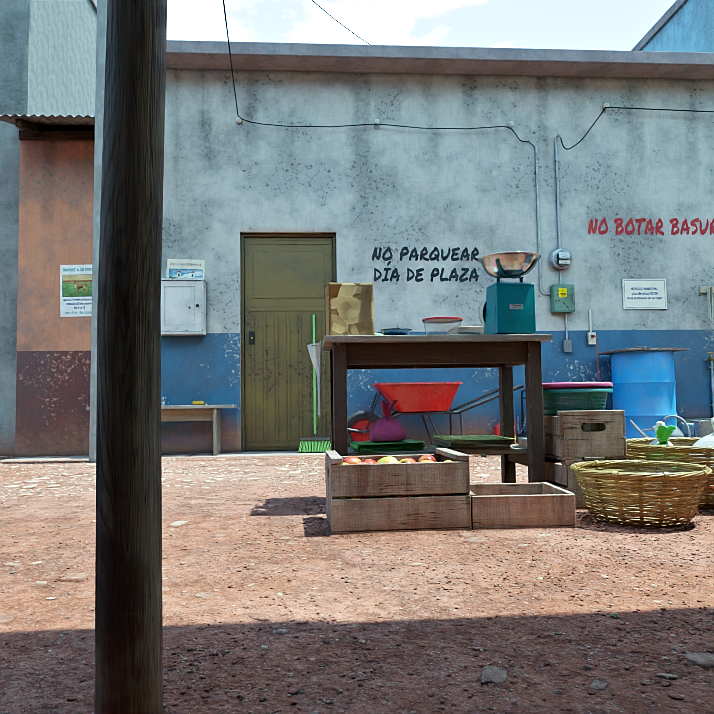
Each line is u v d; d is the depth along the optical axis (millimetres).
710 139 6557
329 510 2362
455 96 6402
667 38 8571
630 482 2232
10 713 972
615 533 2193
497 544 2066
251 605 1472
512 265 2763
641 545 2015
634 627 1291
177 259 6111
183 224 6138
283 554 1975
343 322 2717
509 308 2780
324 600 1501
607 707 967
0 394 6070
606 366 6341
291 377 6193
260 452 5993
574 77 6500
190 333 5914
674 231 6468
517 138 6418
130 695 860
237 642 1247
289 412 6164
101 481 887
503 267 2778
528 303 2793
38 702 1007
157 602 901
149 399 905
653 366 5780
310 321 6231
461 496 2281
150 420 904
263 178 6221
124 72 909
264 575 1725
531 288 2800
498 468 4263
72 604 1507
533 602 1465
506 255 2748
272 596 1537
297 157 6256
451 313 6264
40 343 5982
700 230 6488
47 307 6006
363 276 6228
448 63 6195
